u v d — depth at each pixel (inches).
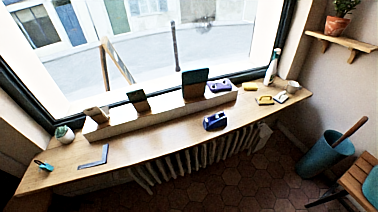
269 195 34.29
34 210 19.33
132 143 23.84
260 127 33.49
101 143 23.88
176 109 26.94
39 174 18.41
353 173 20.76
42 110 22.16
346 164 29.31
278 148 46.26
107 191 37.79
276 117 51.87
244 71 36.02
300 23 27.84
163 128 26.42
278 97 29.70
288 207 30.89
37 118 21.97
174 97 29.16
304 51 33.11
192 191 37.83
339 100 28.99
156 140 24.24
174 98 28.89
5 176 21.43
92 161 20.82
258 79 38.46
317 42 30.71
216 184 38.98
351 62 24.23
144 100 22.98
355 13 20.96
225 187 37.95
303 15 26.45
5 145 18.36
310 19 26.61
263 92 33.36
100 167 19.98
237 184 38.29
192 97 27.96
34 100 20.50
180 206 34.54
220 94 28.99
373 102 21.98
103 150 22.38
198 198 36.06
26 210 19.13
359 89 24.14
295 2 26.89
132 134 25.51
